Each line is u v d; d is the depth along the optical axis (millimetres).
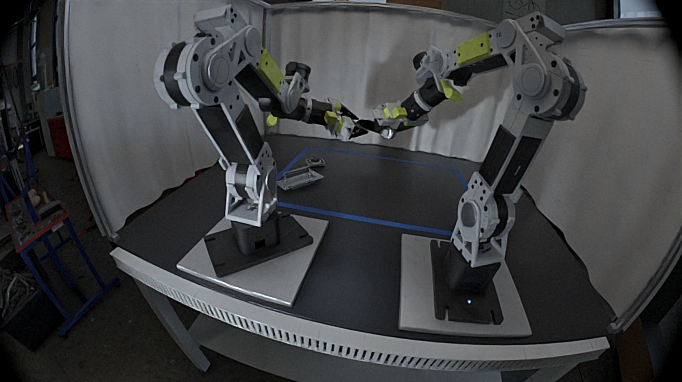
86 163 367
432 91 495
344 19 968
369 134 1193
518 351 300
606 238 396
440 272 443
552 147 692
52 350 572
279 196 707
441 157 1118
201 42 214
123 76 436
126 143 504
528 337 317
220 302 379
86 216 1621
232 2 754
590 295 371
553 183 658
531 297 396
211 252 451
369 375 707
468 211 371
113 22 347
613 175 392
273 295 391
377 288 434
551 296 391
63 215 738
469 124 1064
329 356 768
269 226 457
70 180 2188
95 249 1310
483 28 841
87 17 277
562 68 186
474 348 319
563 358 274
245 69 339
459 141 1108
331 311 385
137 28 430
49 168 2520
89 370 609
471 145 1096
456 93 460
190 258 441
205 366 810
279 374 690
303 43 1046
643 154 282
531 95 229
